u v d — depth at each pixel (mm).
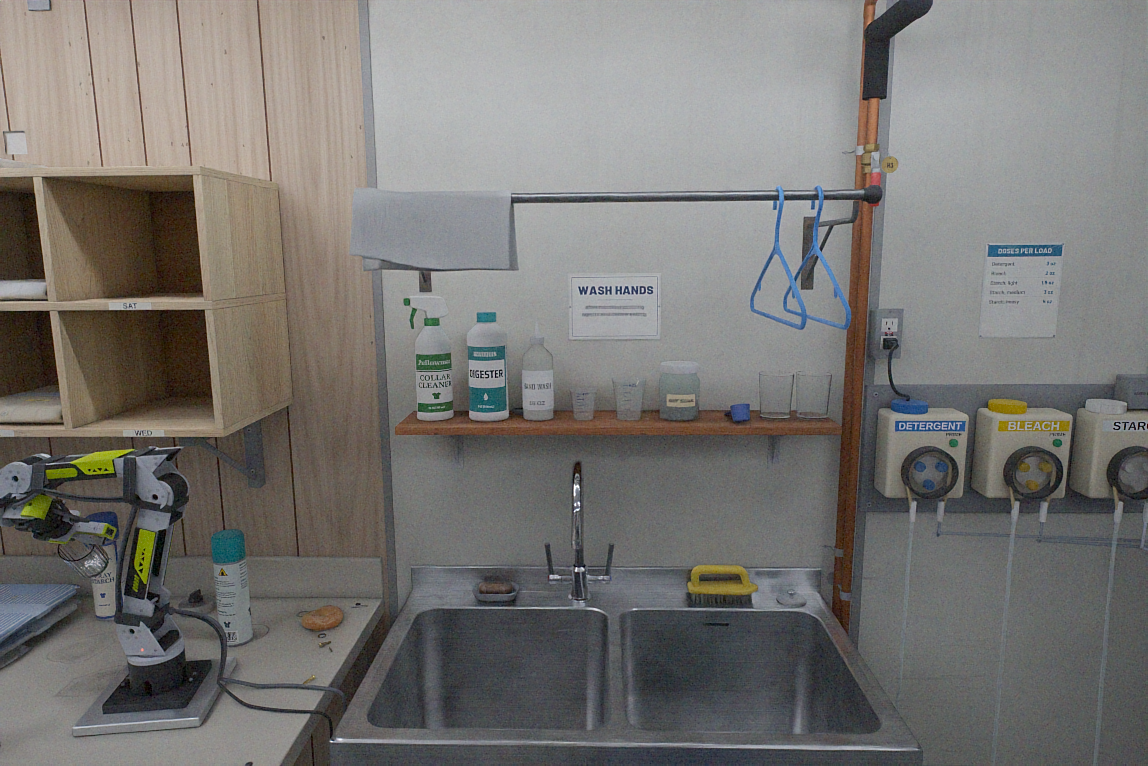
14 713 1383
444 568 1821
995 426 1637
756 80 1626
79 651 1599
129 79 1670
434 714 1771
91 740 1304
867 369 1721
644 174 1667
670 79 1632
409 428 1608
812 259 1683
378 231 1391
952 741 1872
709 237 1686
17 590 1735
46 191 1384
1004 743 1869
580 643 1746
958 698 1853
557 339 1736
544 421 1647
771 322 1713
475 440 1783
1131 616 1802
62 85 1677
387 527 1824
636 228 1688
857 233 1635
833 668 1569
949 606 1813
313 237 1715
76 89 1678
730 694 1750
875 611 1822
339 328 1749
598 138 1658
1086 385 1696
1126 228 1652
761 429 1583
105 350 1550
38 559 1847
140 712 1352
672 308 1715
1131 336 1691
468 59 1639
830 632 1614
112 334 1572
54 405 1506
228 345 1461
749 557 1809
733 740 1258
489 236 1391
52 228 1399
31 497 1328
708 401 1749
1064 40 1592
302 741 1334
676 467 1778
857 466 1664
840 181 1656
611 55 1628
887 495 1672
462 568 1820
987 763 1879
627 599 1775
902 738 1261
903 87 1619
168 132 1687
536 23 1622
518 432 1601
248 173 1696
